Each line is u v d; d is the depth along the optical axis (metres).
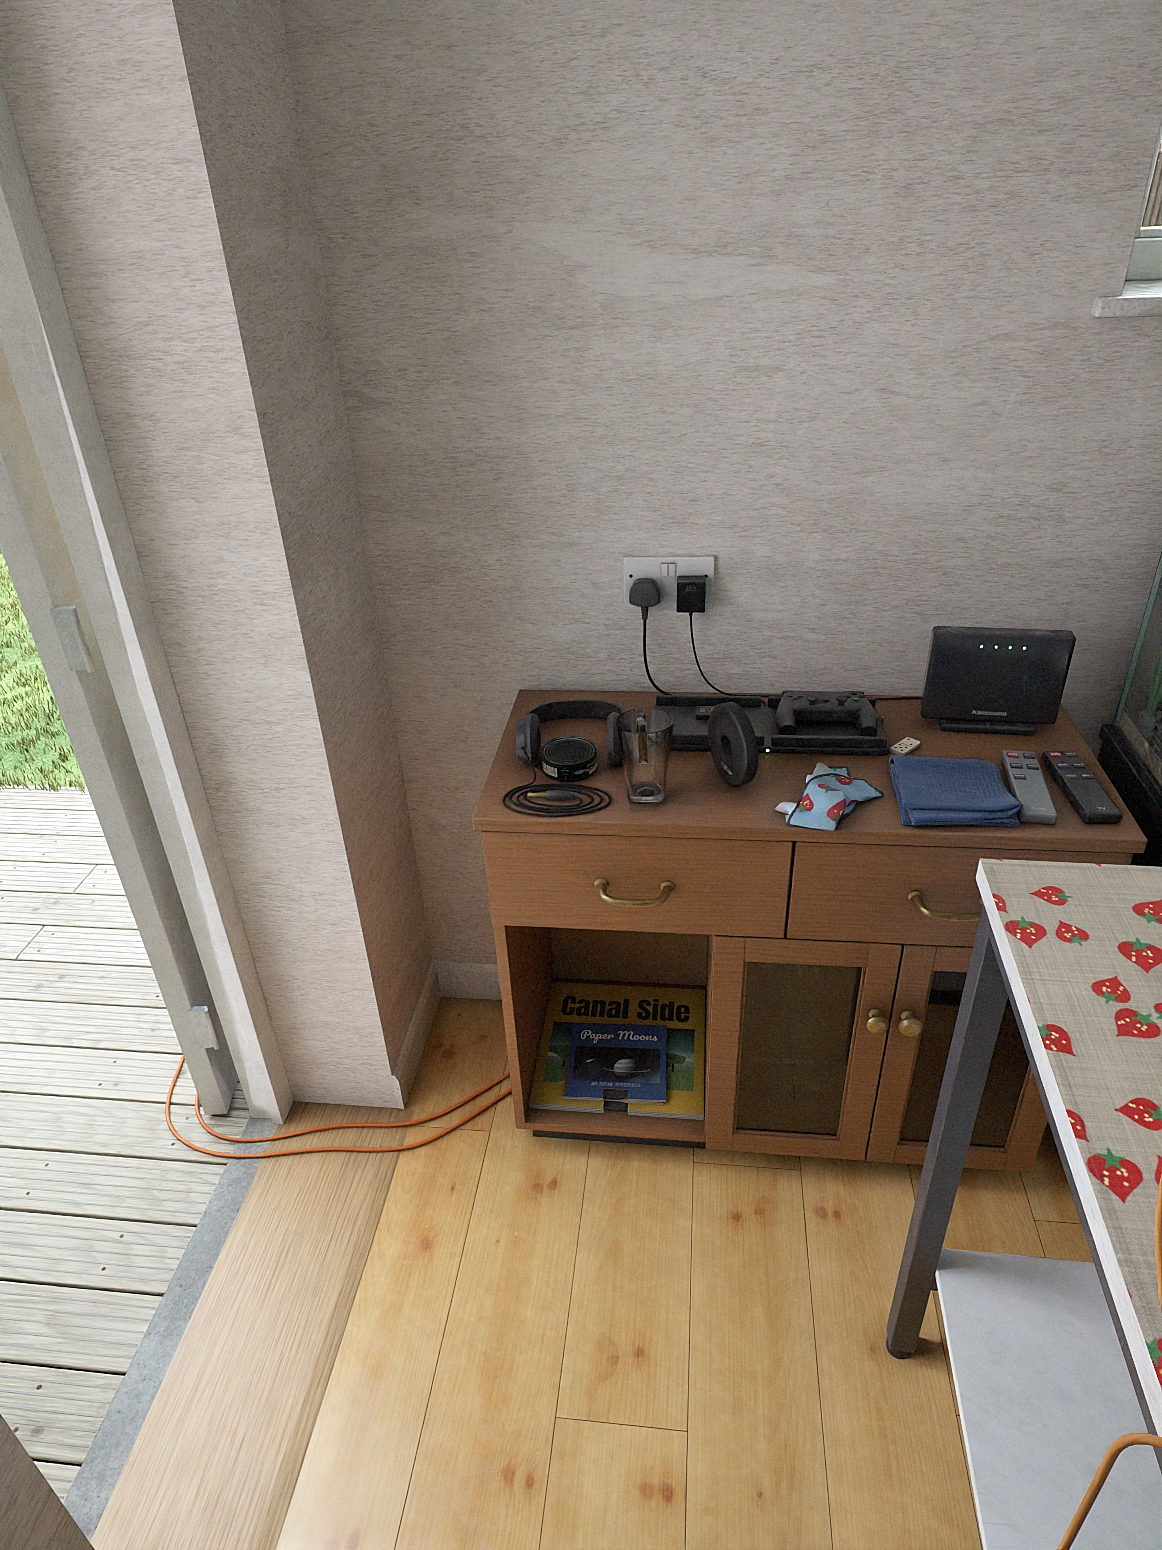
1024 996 0.883
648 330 1.417
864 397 1.431
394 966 1.864
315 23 1.271
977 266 1.327
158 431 1.255
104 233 1.138
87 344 1.207
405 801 1.904
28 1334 1.571
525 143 1.314
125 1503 1.360
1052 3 1.175
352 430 1.544
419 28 1.261
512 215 1.360
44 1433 1.446
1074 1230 1.645
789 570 1.580
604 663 1.707
